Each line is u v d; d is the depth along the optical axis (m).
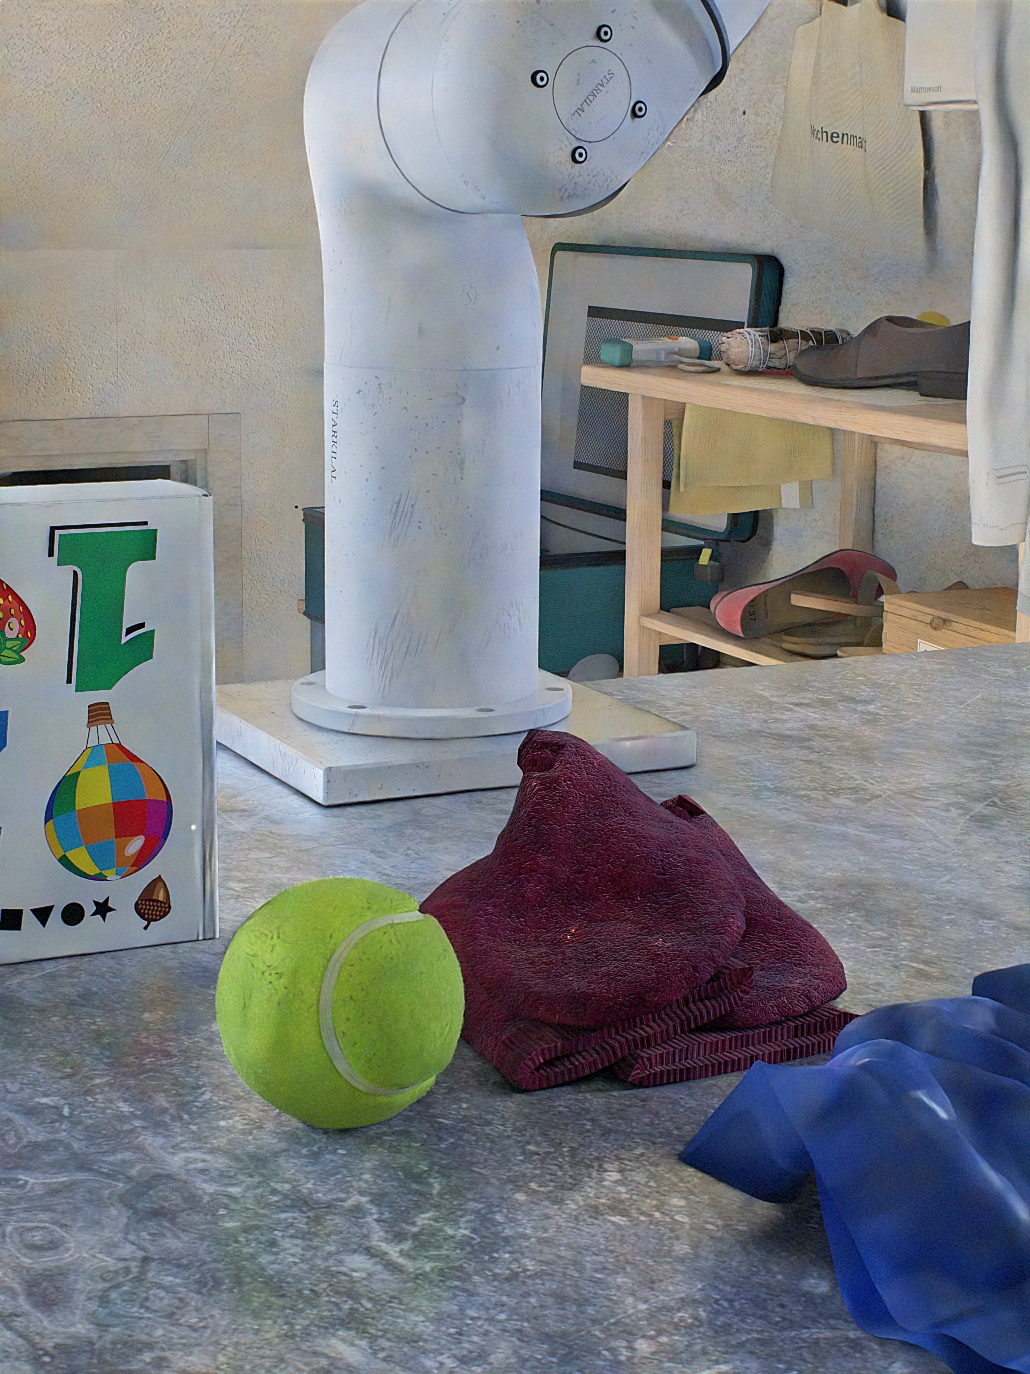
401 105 1.001
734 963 0.733
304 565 3.801
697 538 3.287
